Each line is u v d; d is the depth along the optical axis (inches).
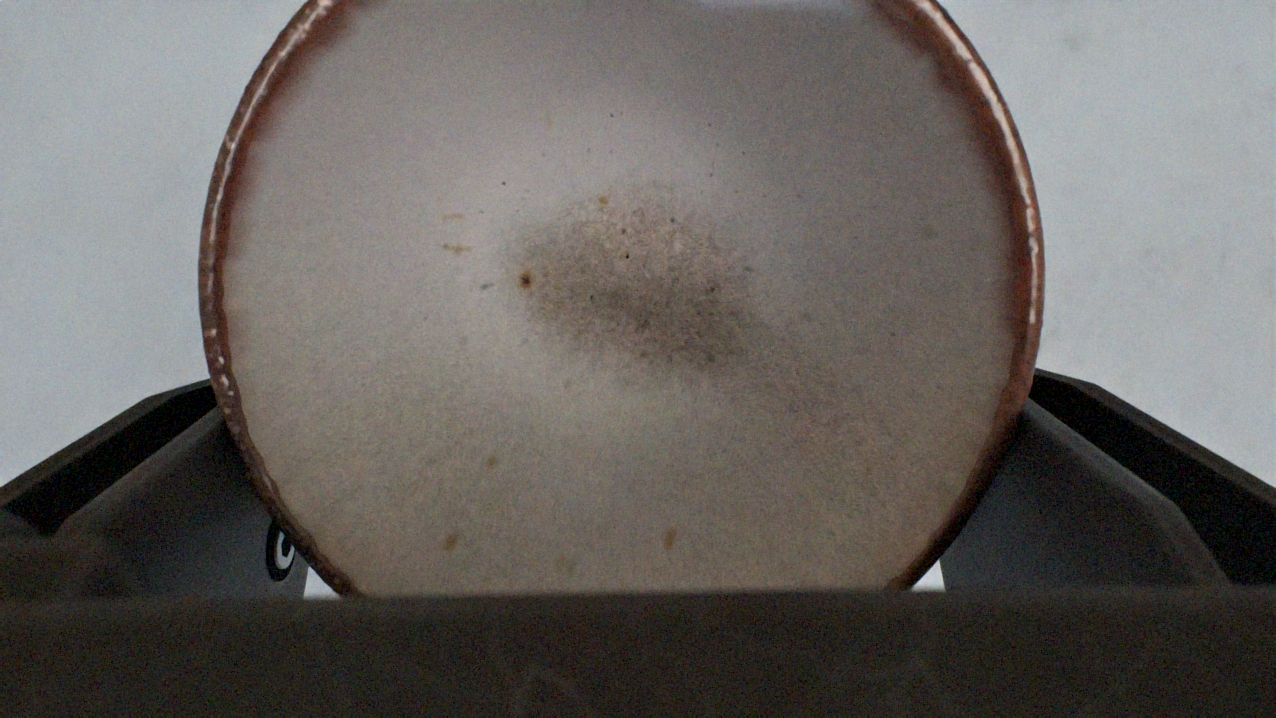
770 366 4.59
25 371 9.93
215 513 2.98
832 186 4.07
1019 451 3.04
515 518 4.13
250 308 3.17
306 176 3.34
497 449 4.43
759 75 3.87
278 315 3.36
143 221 10.05
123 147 10.04
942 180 3.31
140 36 10.08
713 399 4.73
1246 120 11.15
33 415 9.93
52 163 9.98
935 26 2.78
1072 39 10.98
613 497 4.42
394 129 3.74
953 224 3.33
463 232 4.52
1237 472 2.92
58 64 10.00
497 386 4.66
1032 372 3.00
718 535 4.06
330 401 3.64
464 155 4.25
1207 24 11.13
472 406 4.49
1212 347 11.08
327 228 3.62
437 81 3.70
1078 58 10.99
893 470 3.56
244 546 3.20
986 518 3.31
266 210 3.16
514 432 4.57
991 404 3.10
